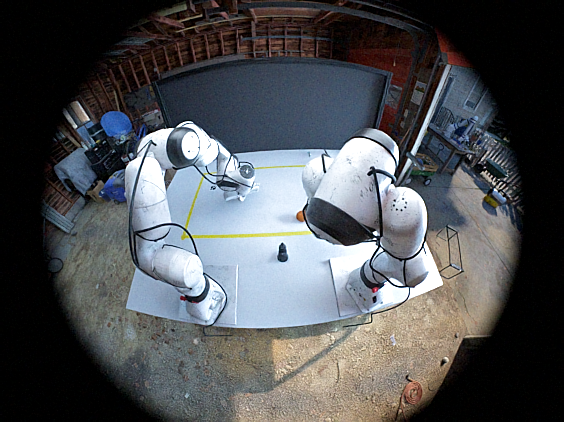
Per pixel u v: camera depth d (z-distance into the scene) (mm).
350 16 1779
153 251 366
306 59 793
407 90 1565
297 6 919
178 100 931
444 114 4143
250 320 608
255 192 984
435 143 4088
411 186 2489
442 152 3679
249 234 882
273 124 1214
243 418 734
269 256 803
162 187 331
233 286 690
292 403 832
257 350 1153
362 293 594
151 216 309
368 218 224
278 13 1945
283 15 2082
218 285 677
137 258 330
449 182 2656
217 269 739
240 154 1384
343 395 845
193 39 2453
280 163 1277
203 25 2197
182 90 878
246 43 2780
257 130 1244
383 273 463
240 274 743
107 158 2288
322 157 324
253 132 1255
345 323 1285
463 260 1507
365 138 233
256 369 1036
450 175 2849
